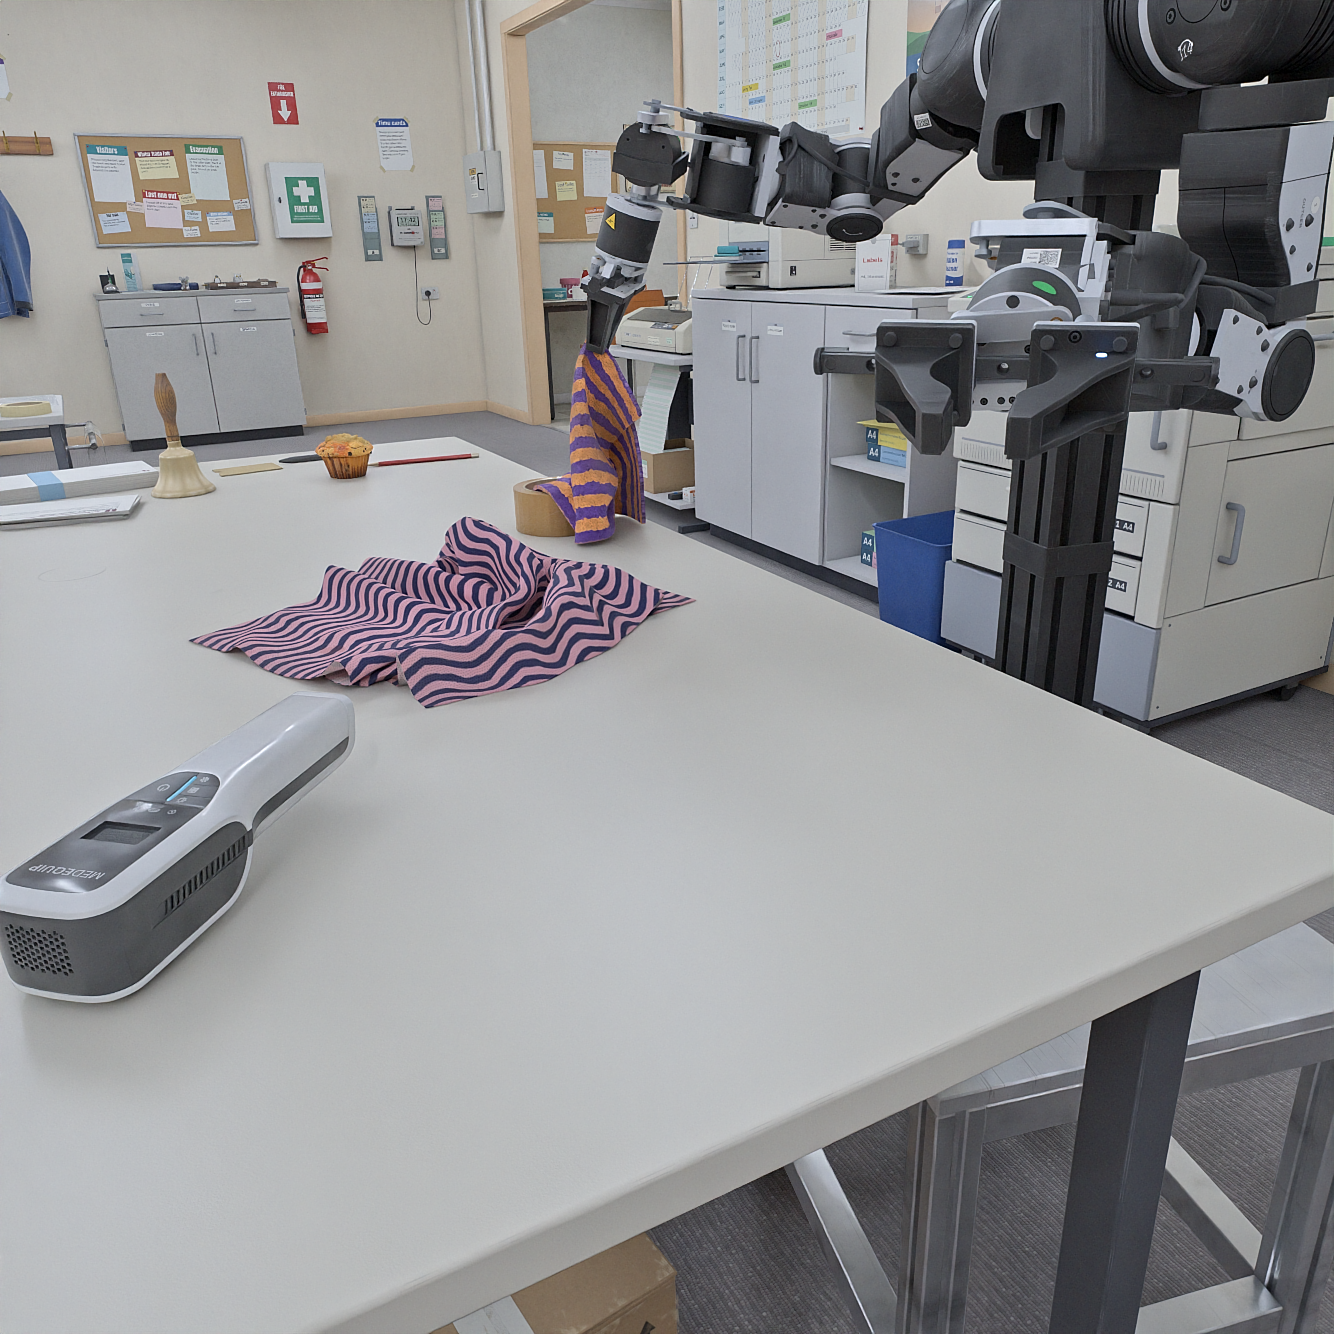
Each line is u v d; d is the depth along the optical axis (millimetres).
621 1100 399
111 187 6189
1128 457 2133
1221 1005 840
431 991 461
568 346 7789
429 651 766
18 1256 343
